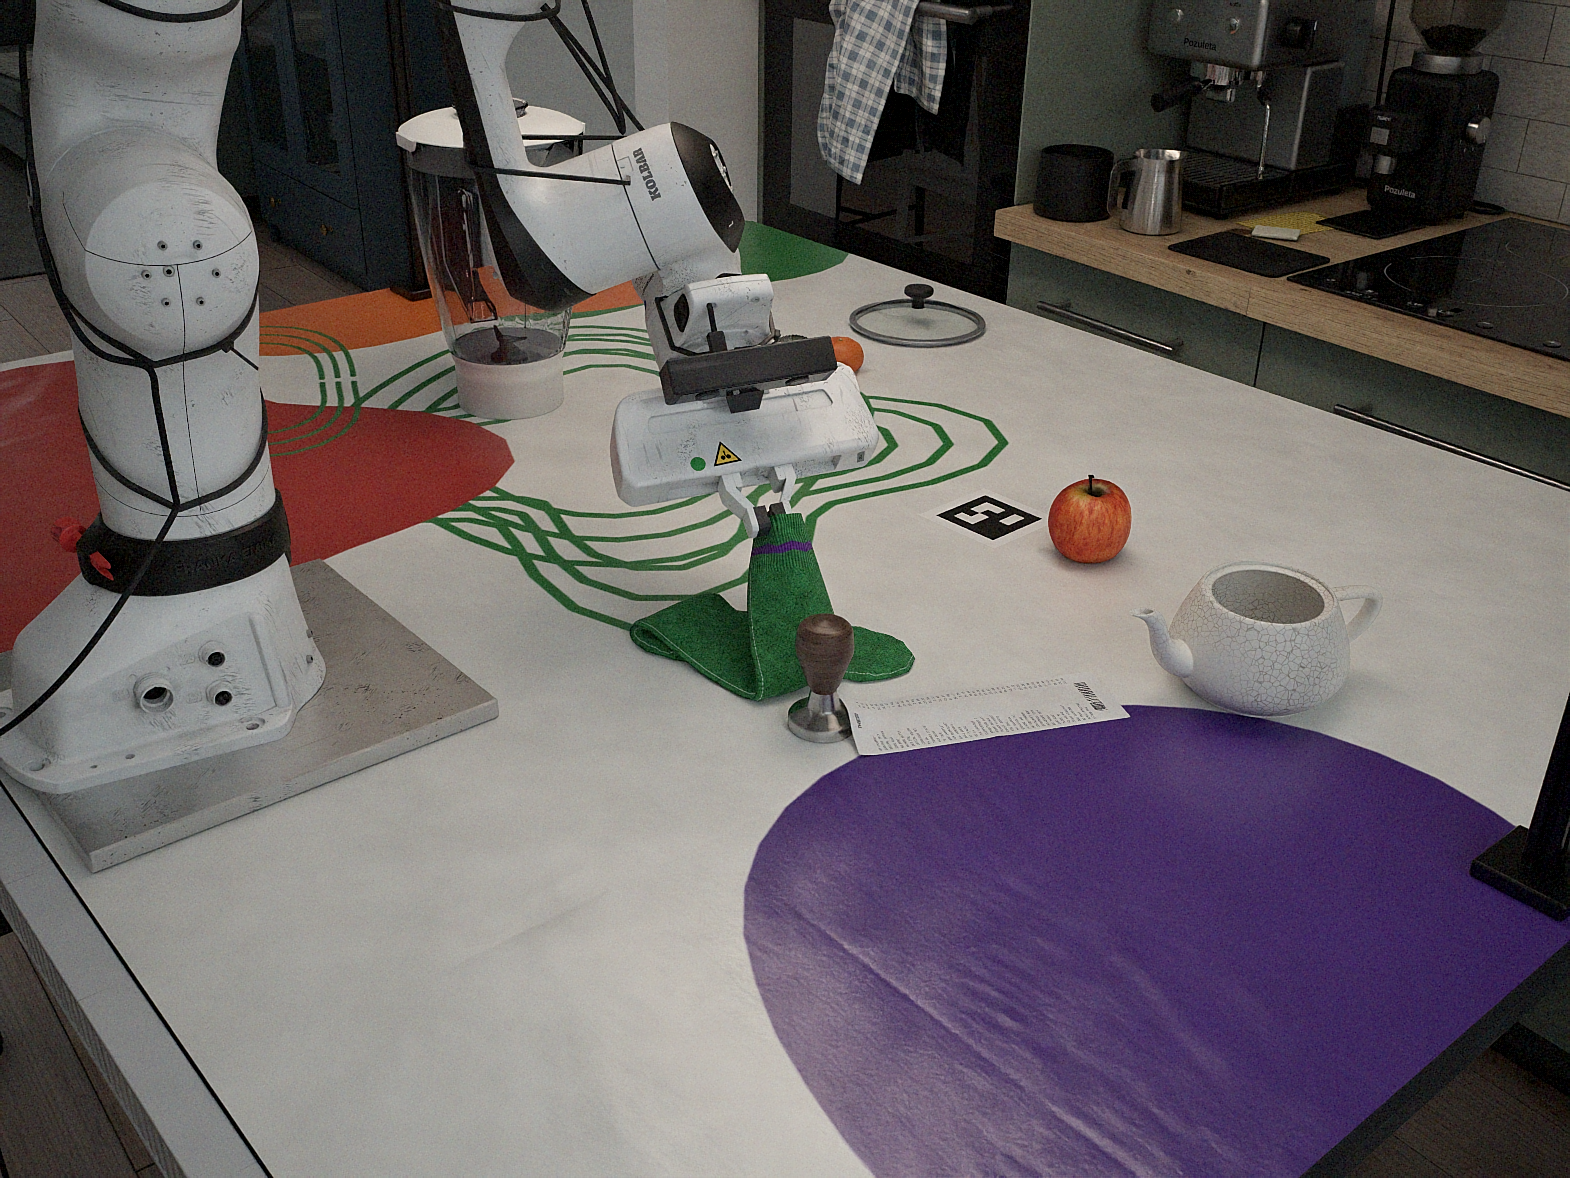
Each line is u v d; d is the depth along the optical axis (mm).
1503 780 1065
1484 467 1546
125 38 877
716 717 1118
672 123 1123
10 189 5861
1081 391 1715
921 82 2307
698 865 968
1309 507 1455
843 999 865
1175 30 2181
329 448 1538
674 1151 769
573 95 4019
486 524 1392
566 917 922
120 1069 815
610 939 906
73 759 1013
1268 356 1967
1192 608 1132
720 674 1157
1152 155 2129
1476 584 1322
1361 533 1407
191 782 1010
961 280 2374
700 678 1165
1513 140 2222
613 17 3802
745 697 1136
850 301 1988
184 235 859
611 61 3860
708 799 1030
